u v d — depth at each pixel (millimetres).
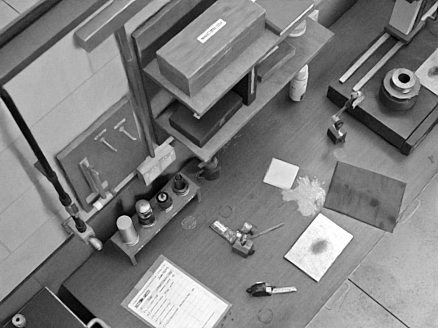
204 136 2033
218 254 2459
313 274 2405
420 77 2658
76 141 1860
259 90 2162
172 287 2403
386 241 3418
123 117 1959
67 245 2265
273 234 2491
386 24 2918
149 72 1863
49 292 2303
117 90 1886
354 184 2563
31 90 1583
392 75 2532
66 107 1741
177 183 2389
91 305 2381
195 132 2039
